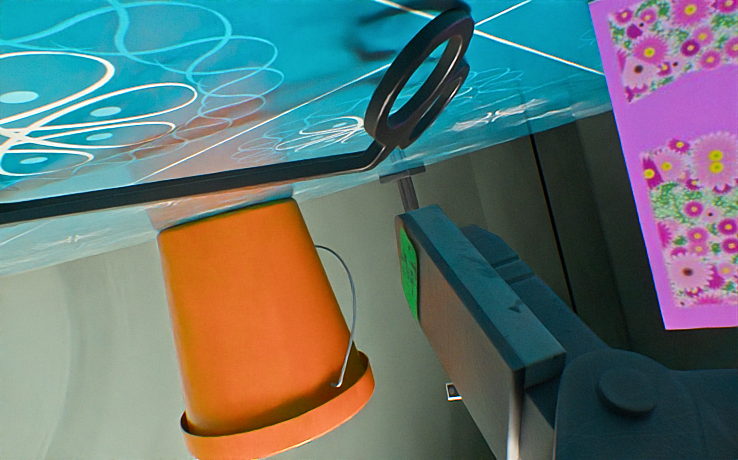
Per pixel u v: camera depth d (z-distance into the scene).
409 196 0.838
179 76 0.086
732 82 0.098
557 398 0.051
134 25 0.063
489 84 0.184
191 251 0.570
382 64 0.115
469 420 1.955
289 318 0.576
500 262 0.074
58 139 0.104
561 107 0.391
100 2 0.055
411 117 0.106
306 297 0.597
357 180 0.715
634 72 0.107
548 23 0.119
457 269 0.068
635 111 0.108
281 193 0.520
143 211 0.308
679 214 0.107
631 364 0.051
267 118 0.139
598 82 0.281
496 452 0.067
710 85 0.100
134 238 0.625
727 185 0.102
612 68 0.109
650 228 0.111
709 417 0.050
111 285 0.926
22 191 0.147
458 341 0.069
